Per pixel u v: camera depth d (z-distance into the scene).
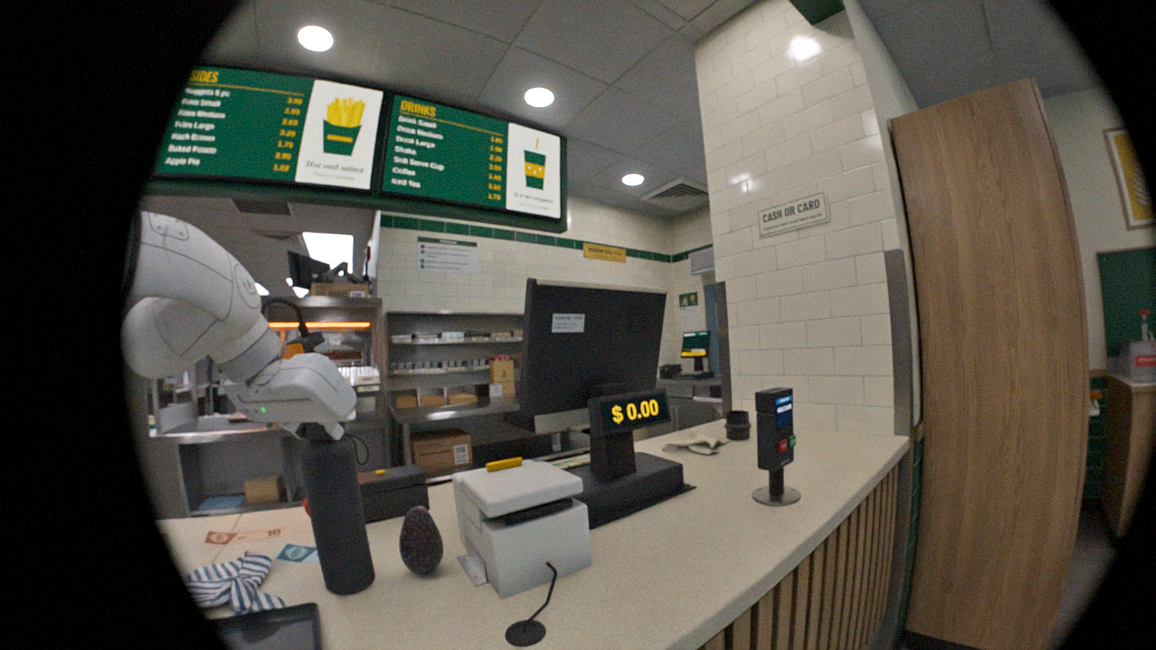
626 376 0.862
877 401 1.133
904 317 1.067
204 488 1.310
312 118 1.456
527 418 2.554
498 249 3.075
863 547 0.845
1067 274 0.802
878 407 1.130
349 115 1.577
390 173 1.730
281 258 4.361
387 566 0.482
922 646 1.049
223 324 0.229
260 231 3.269
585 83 1.958
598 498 0.681
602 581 0.479
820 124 1.244
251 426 1.449
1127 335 1.433
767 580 0.477
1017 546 0.869
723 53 1.552
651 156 2.891
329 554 0.390
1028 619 0.792
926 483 1.121
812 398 1.309
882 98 1.229
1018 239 0.906
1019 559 0.857
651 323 0.882
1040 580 0.793
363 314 1.878
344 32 1.268
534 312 0.688
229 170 1.210
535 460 2.442
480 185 2.059
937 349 1.112
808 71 1.257
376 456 1.962
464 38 1.496
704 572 0.490
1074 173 1.626
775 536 0.573
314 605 0.342
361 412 2.052
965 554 0.993
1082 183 1.595
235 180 1.240
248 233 3.277
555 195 2.386
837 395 1.238
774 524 0.616
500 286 3.073
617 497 0.709
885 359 1.116
